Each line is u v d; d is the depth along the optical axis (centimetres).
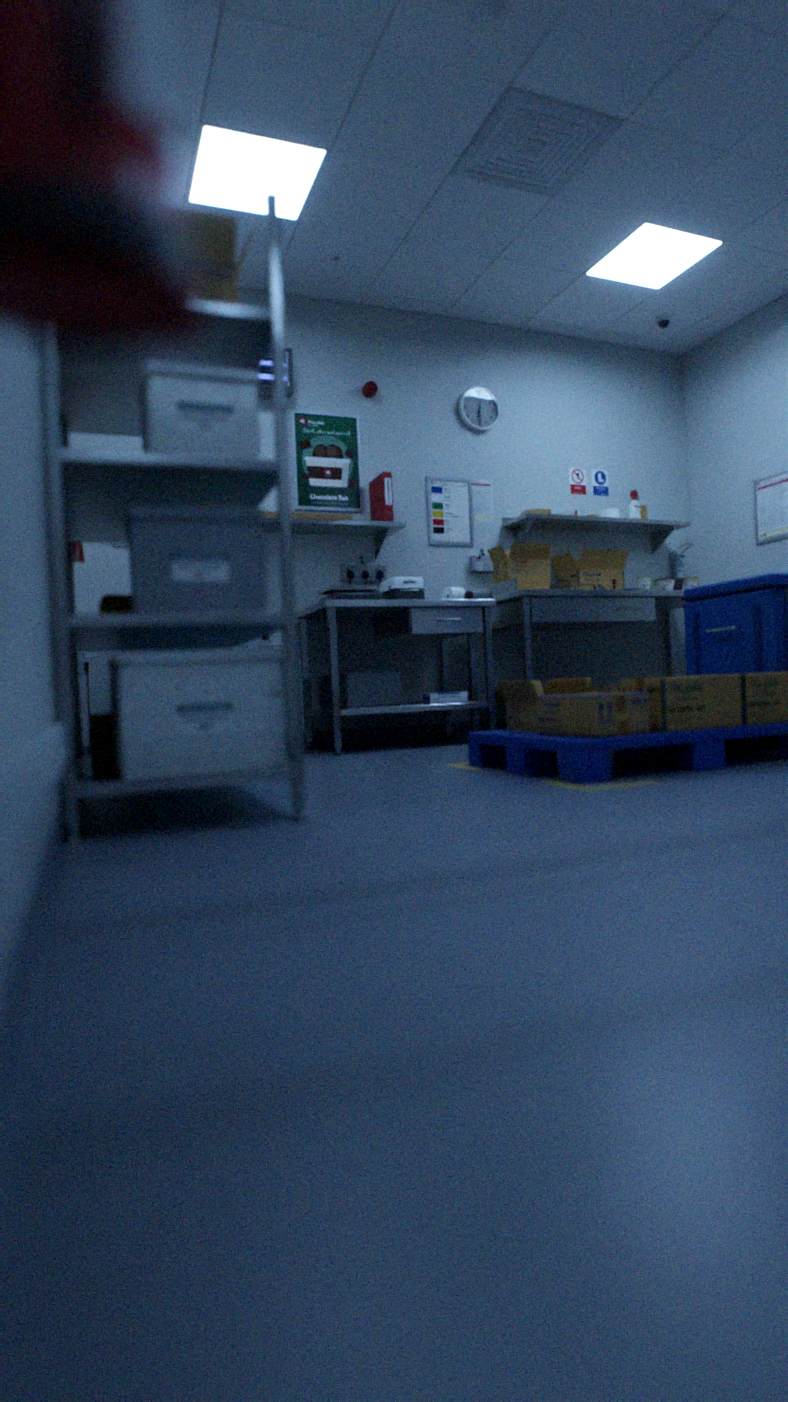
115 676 206.5
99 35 41.0
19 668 107.1
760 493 530.6
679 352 588.0
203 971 99.0
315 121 328.1
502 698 499.2
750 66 303.6
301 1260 47.0
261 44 285.0
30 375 154.5
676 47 293.5
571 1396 36.6
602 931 107.6
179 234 47.8
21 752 78.7
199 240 205.9
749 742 331.4
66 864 167.9
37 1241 49.3
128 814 237.8
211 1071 72.2
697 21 280.9
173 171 47.8
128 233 43.9
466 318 520.1
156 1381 38.4
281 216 395.6
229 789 290.2
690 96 320.2
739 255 450.1
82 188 42.4
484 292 485.6
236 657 209.0
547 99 319.9
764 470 526.7
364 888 137.3
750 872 134.8
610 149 353.6
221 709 207.7
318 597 484.3
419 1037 77.6
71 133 42.4
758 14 277.6
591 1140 58.4
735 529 554.1
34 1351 40.4
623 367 571.8
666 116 332.3
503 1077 68.7
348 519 468.5
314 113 323.2
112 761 232.2
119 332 53.5
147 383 199.8
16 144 41.8
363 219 402.1
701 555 586.9
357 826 199.9
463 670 521.8
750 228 422.0
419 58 295.6
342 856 164.6
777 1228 47.4
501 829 186.7
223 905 130.0
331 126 331.6
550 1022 79.5
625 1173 54.1
